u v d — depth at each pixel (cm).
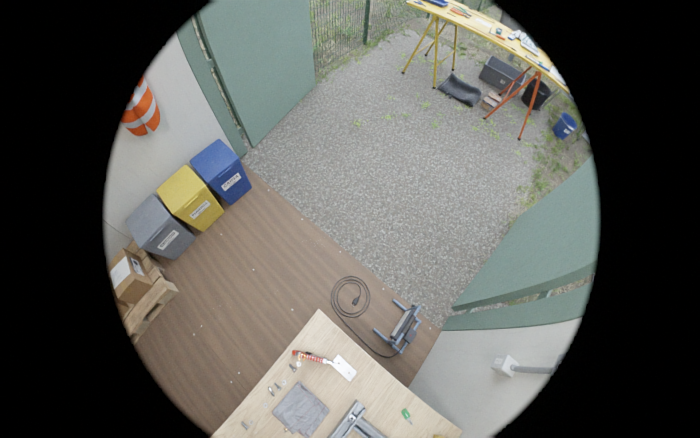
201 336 144.8
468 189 207.9
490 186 210.9
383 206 196.0
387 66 290.4
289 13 172.1
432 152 225.6
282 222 185.2
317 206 193.4
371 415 69.0
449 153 226.3
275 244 176.8
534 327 72.6
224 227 181.1
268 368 139.5
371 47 311.9
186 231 161.5
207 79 143.3
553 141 248.5
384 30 327.9
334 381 73.3
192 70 130.6
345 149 222.3
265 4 146.6
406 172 213.1
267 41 168.8
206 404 125.8
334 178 206.7
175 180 152.4
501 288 111.6
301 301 159.4
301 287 163.6
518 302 161.2
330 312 157.0
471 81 288.2
